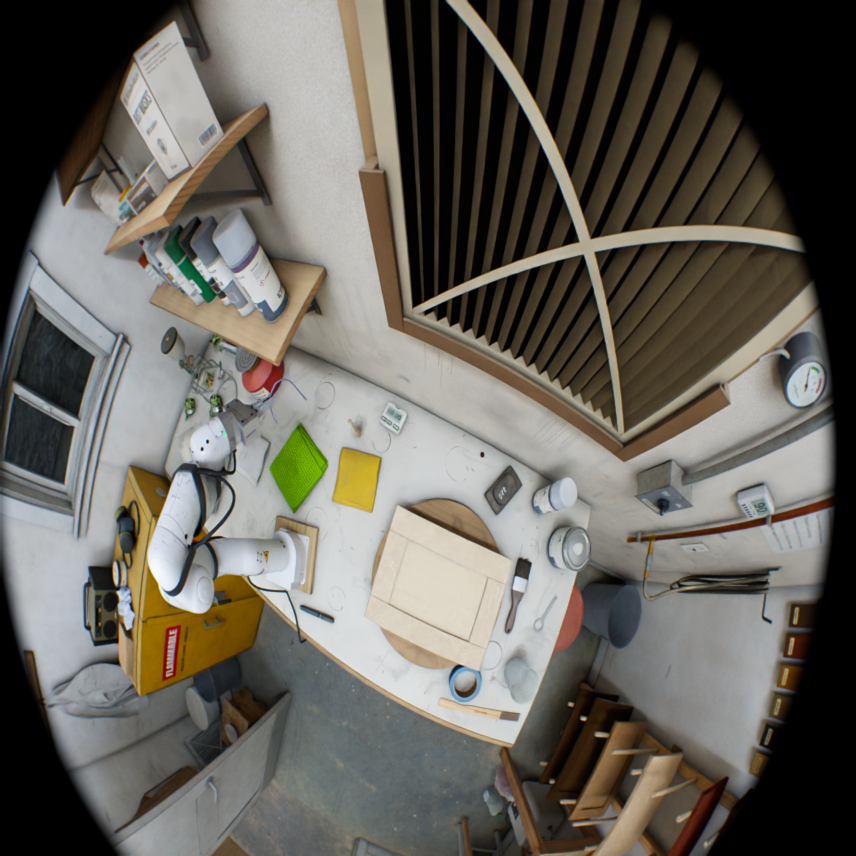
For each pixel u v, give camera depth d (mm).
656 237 121
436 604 659
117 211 217
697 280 112
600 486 630
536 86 99
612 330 251
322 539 810
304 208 343
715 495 294
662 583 988
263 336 445
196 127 114
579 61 61
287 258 484
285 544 709
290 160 258
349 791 1285
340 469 839
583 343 300
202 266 359
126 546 542
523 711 654
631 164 100
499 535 778
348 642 742
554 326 312
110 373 488
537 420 569
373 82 131
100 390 448
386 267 344
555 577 736
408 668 716
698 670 493
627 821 313
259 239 447
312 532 798
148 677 541
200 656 932
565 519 769
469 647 623
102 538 534
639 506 567
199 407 958
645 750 500
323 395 906
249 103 164
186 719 1116
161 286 576
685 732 400
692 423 212
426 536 689
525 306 315
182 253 341
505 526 782
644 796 329
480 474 818
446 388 682
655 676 767
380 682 711
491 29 70
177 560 293
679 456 325
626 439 361
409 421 865
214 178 290
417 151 191
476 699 680
